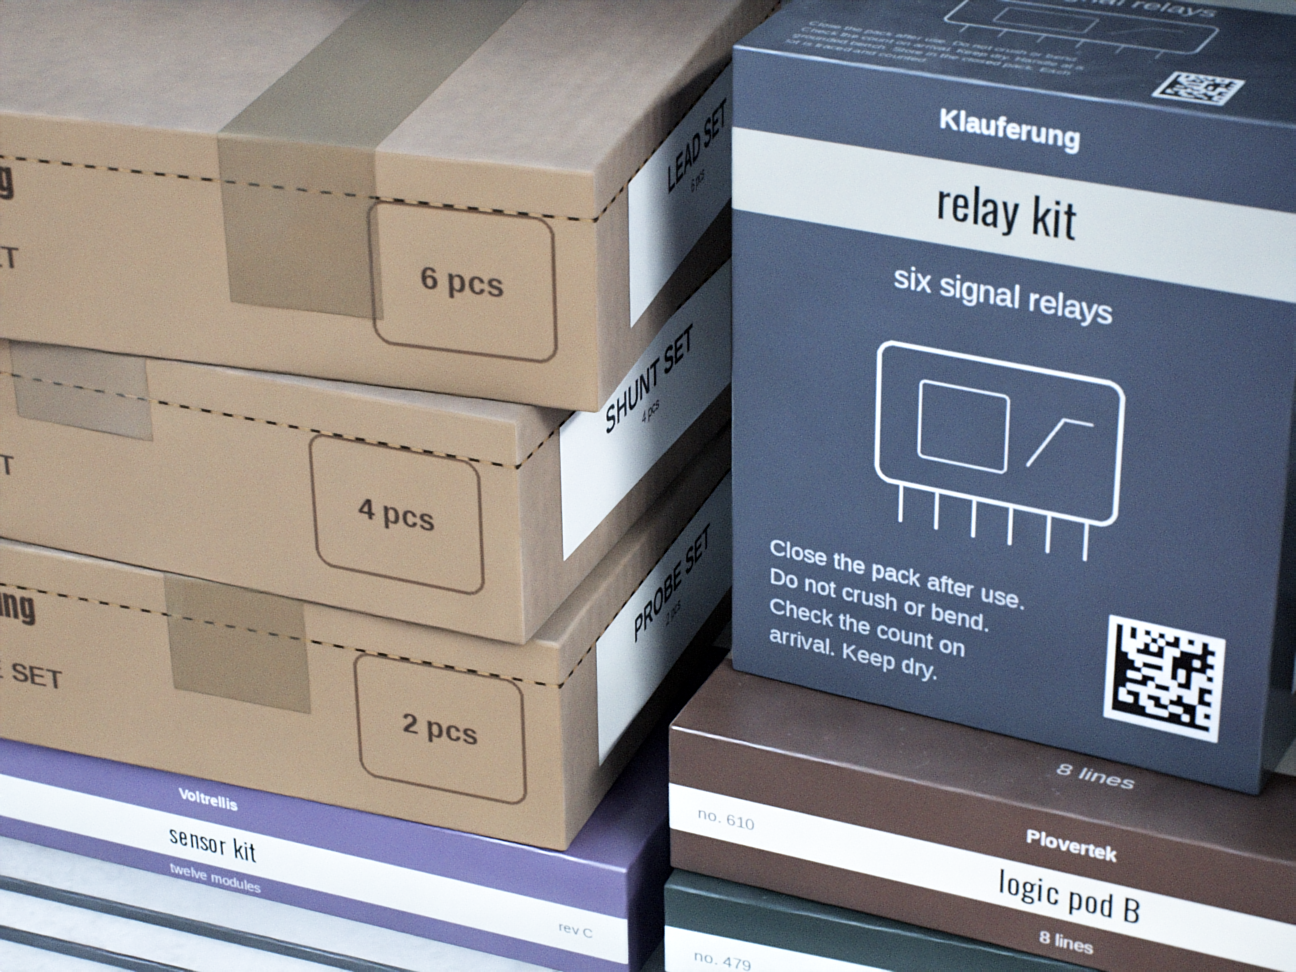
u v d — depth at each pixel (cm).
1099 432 74.8
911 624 79.6
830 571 80.1
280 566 83.6
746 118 75.7
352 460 81.1
